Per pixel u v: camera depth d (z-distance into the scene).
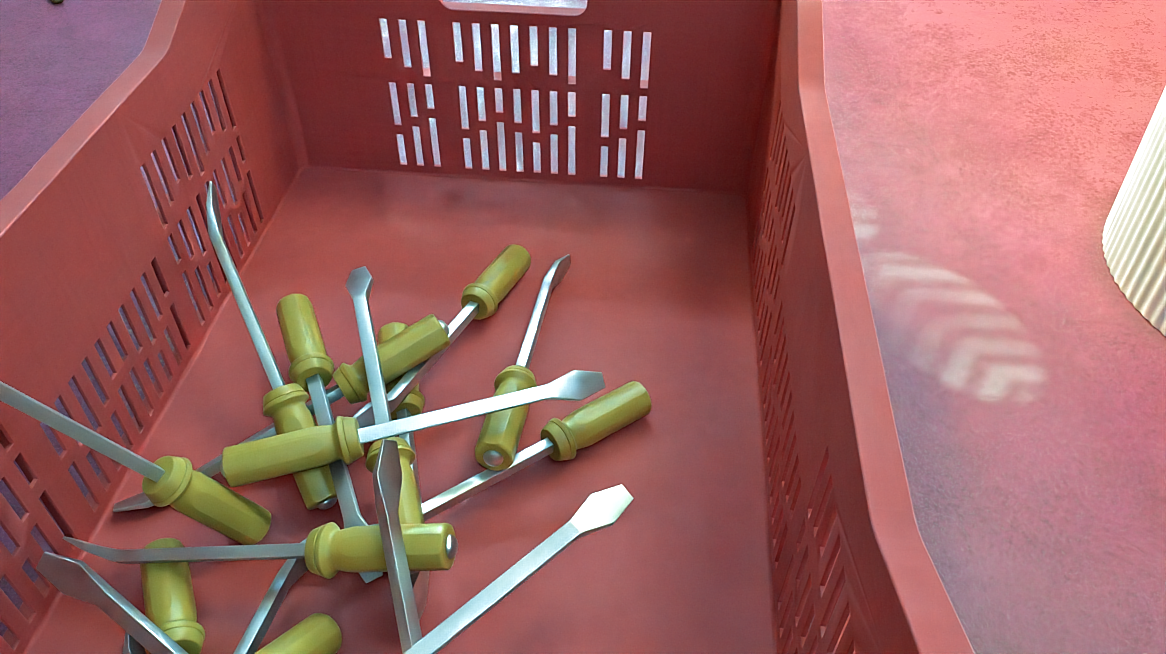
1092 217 0.736
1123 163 0.795
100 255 0.485
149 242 0.532
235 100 0.629
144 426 0.539
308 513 0.505
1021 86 0.893
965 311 0.652
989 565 0.500
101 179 0.481
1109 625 0.475
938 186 0.767
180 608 0.434
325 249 0.676
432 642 0.388
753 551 0.489
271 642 0.415
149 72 0.521
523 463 0.511
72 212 0.459
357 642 0.450
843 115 0.850
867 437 0.327
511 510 0.507
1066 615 0.479
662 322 0.621
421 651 0.386
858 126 0.836
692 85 0.672
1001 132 0.831
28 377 0.434
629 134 0.705
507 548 0.490
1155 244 0.627
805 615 0.390
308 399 0.567
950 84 0.895
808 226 0.451
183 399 0.566
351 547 0.425
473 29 0.974
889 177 0.776
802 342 0.444
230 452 0.466
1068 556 0.505
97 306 0.485
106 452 0.420
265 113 0.679
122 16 0.990
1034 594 0.488
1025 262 0.694
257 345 0.517
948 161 0.795
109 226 0.491
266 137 0.683
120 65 0.909
